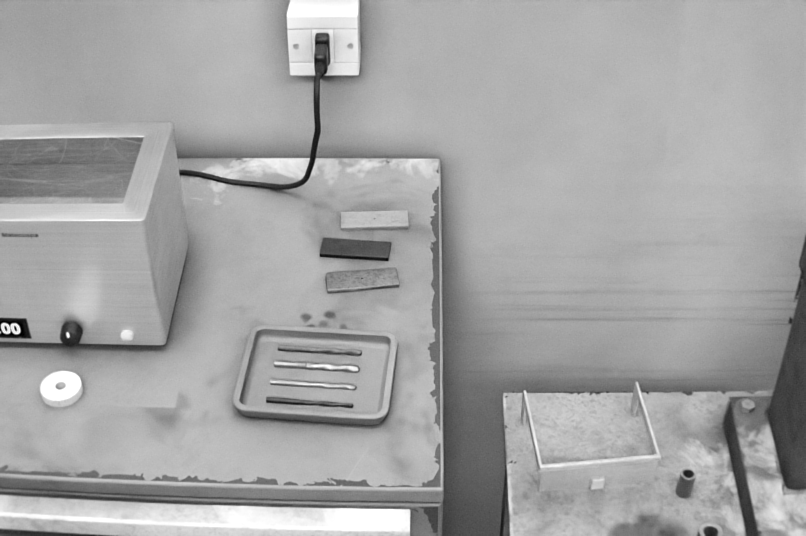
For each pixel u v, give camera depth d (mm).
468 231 1706
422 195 1556
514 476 1479
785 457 1380
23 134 1349
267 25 1510
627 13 1489
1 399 1283
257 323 1377
